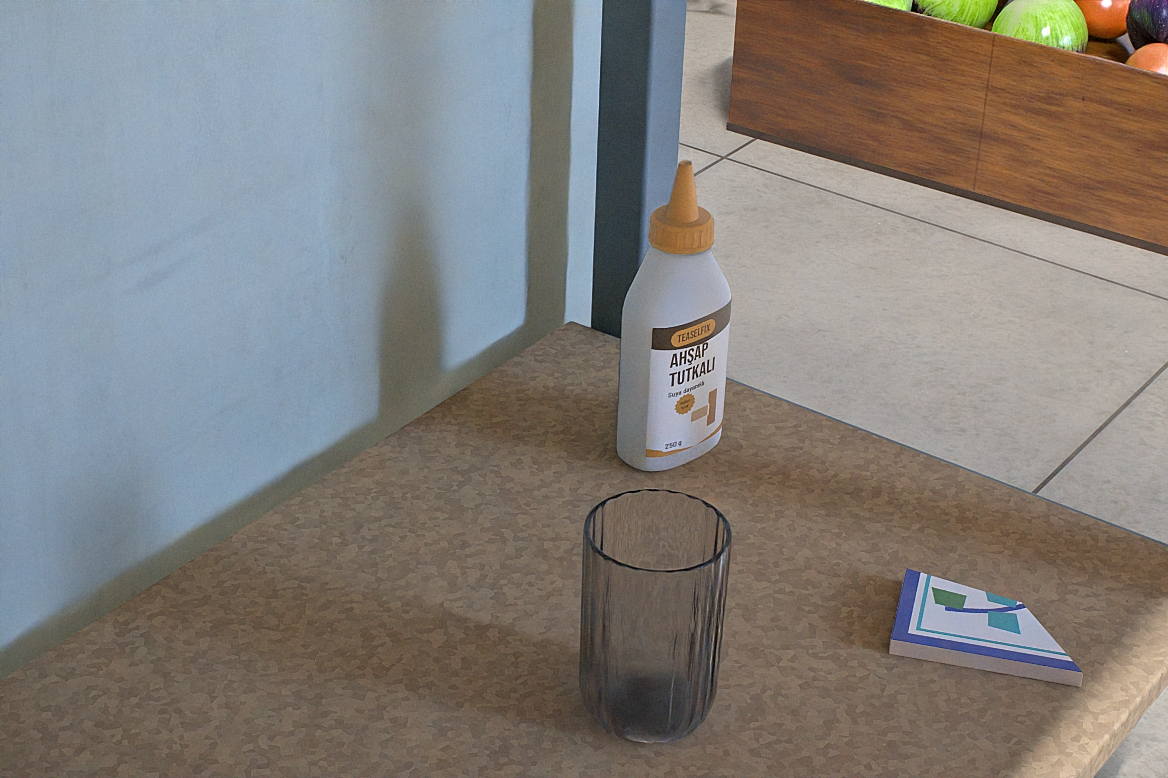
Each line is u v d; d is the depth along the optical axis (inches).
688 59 88.23
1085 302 71.35
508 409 49.35
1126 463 62.98
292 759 38.87
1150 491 61.74
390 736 39.49
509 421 48.90
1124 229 74.86
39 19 37.47
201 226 42.57
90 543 42.92
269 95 42.95
